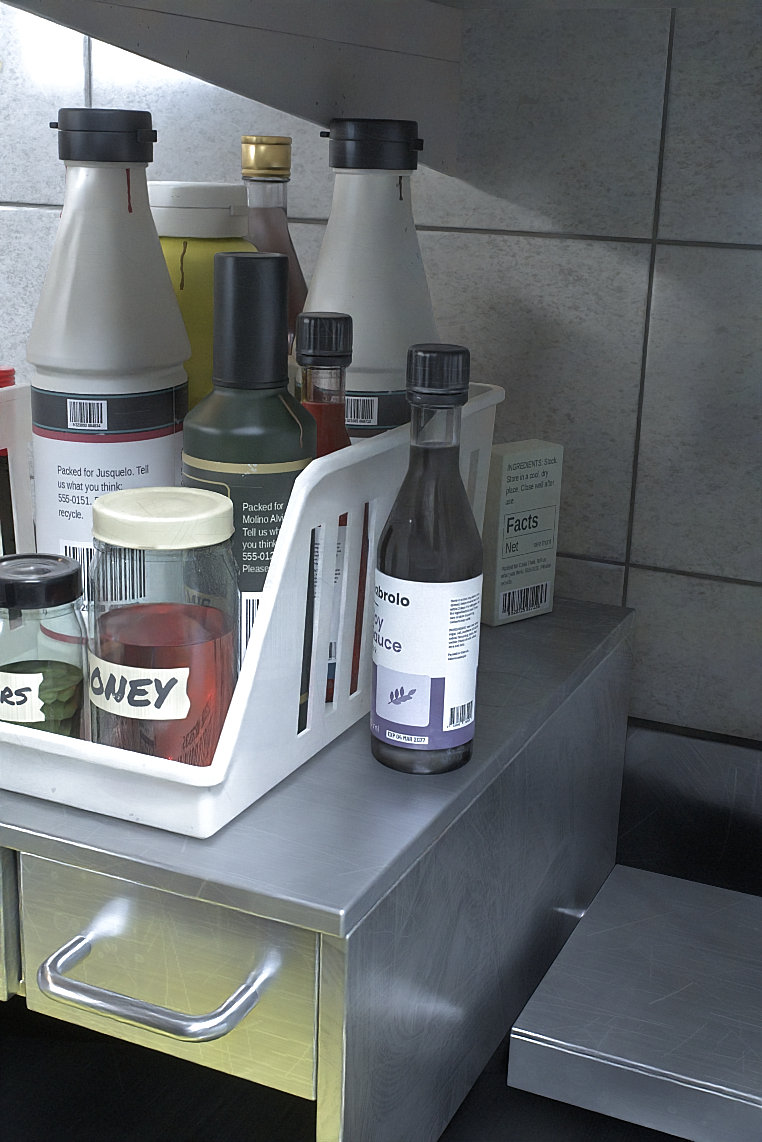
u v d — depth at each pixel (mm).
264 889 554
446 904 648
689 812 932
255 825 605
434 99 862
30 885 611
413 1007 628
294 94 706
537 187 892
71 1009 619
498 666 799
